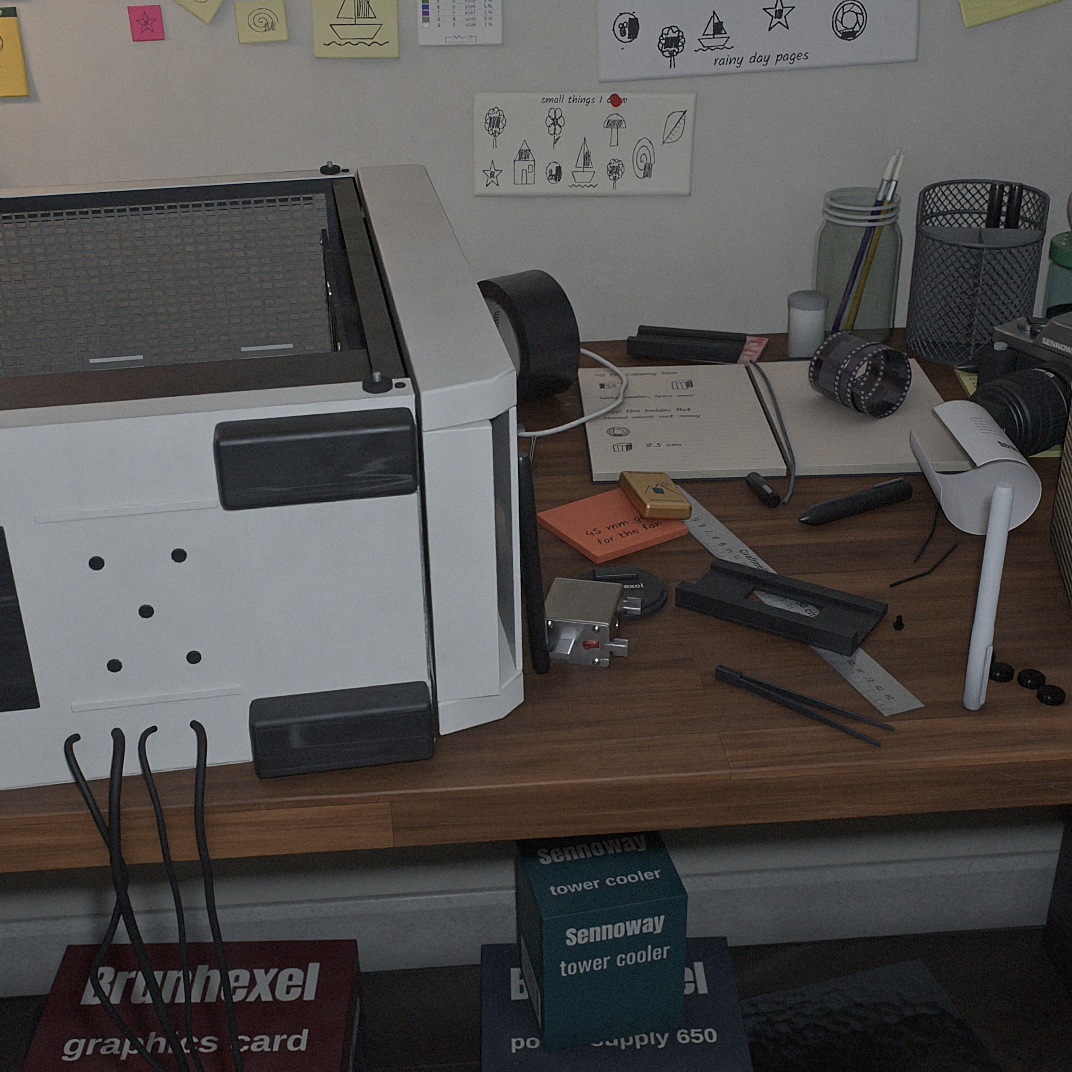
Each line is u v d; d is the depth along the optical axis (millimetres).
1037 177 1346
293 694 794
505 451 799
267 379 778
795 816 814
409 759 798
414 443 714
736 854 1688
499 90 1274
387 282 897
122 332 1148
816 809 812
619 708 849
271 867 1646
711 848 1681
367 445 710
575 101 1281
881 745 813
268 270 1149
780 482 1102
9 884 1629
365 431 707
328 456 709
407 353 791
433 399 735
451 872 1669
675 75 1277
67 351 1152
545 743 821
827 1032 1616
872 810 816
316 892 1667
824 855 1699
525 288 1191
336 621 780
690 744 817
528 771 799
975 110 1313
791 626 904
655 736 824
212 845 792
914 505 1065
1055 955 1688
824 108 1302
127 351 1155
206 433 720
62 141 1266
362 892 1672
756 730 828
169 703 786
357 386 739
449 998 1670
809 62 1279
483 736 827
